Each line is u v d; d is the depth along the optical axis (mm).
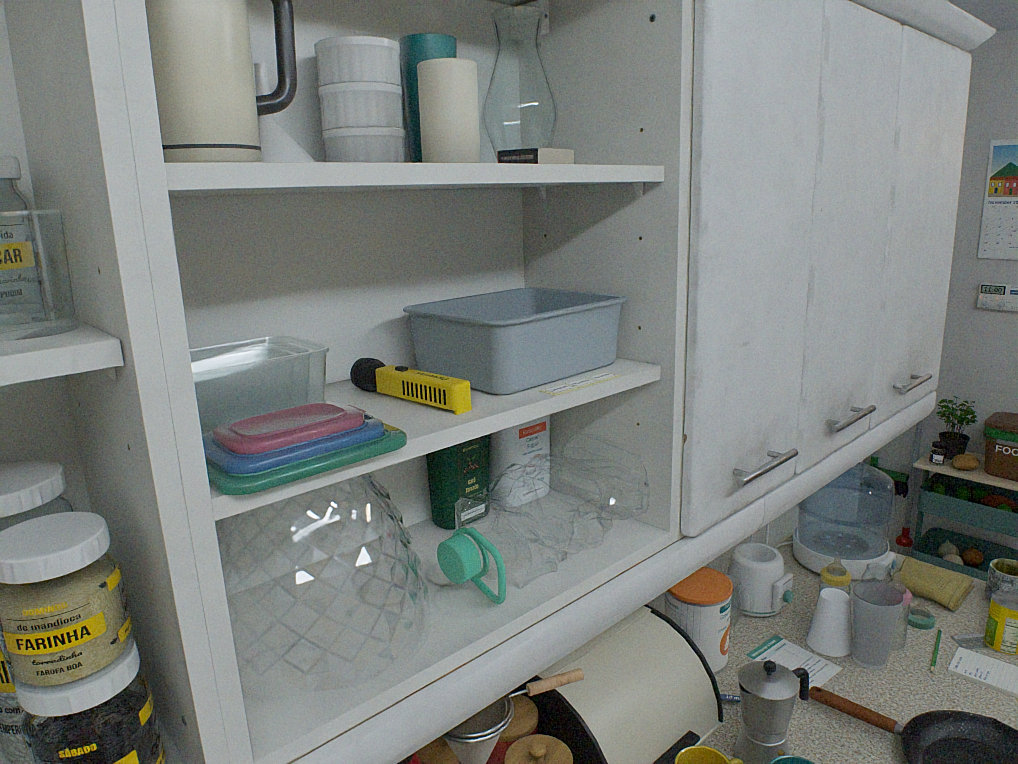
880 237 1193
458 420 685
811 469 1161
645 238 860
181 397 471
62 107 472
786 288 987
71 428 662
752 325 938
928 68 1231
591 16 856
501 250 994
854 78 1033
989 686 1252
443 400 707
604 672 1120
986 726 1132
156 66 484
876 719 1152
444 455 912
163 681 581
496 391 762
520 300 978
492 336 741
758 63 848
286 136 662
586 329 829
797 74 916
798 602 1555
